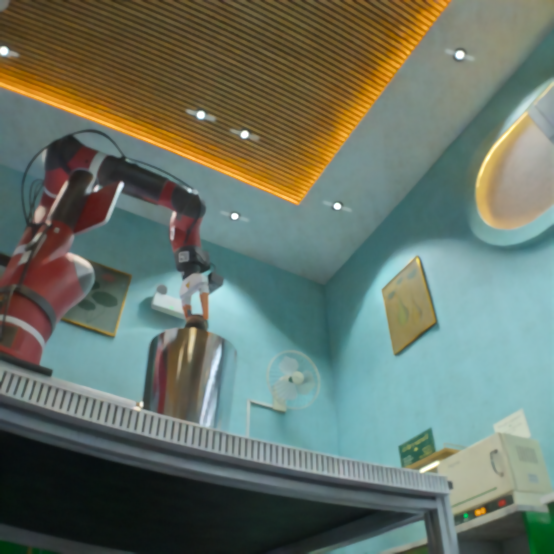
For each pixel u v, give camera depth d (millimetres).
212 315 3543
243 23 2736
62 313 904
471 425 2322
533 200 2417
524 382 2114
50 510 1237
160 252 3675
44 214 1238
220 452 773
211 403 986
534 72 2670
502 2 2502
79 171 1134
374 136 3275
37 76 2928
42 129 3174
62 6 2593
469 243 2814
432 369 2750
